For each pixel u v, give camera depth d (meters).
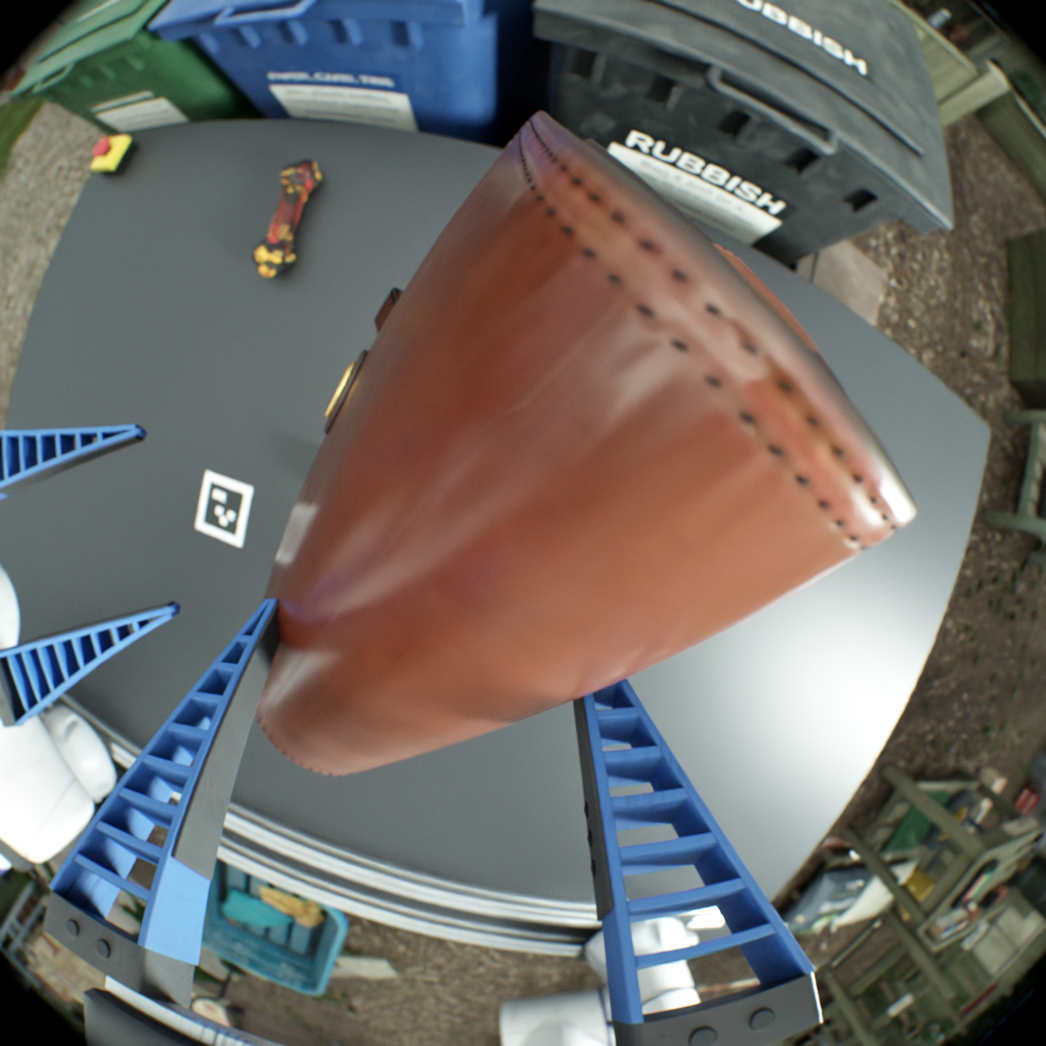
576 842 0.682
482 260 0.060
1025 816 1.068
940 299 1.355
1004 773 1.816
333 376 0.569
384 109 0.603
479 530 0.065
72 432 0.123
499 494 0.061
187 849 0.065
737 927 0.064
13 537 0.557
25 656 0.109
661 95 0.428
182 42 0.356
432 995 1.726
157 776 0.080
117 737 0.605
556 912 0.663
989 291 1.367
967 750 1.704
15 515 0.552
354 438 0.089
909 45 0.290
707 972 1.826
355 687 0.106
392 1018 1.799
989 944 0.849
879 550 0.642
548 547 0.061
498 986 1.726
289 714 0.146
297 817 0.654
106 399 0.545
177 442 0.565
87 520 0.568
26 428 0.533
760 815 0.701
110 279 0.515
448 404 0.063
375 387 0.088
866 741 0.697
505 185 0.071
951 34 0.775
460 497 0.064
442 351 0.064
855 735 0.691
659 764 0.093
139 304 0.529
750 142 0.452
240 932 1.218
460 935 0.670
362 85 0.527
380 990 1.714
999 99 0.898
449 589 0.073
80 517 0.566
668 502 0.051
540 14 0.309
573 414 0.052
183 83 0.461
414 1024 1.804
